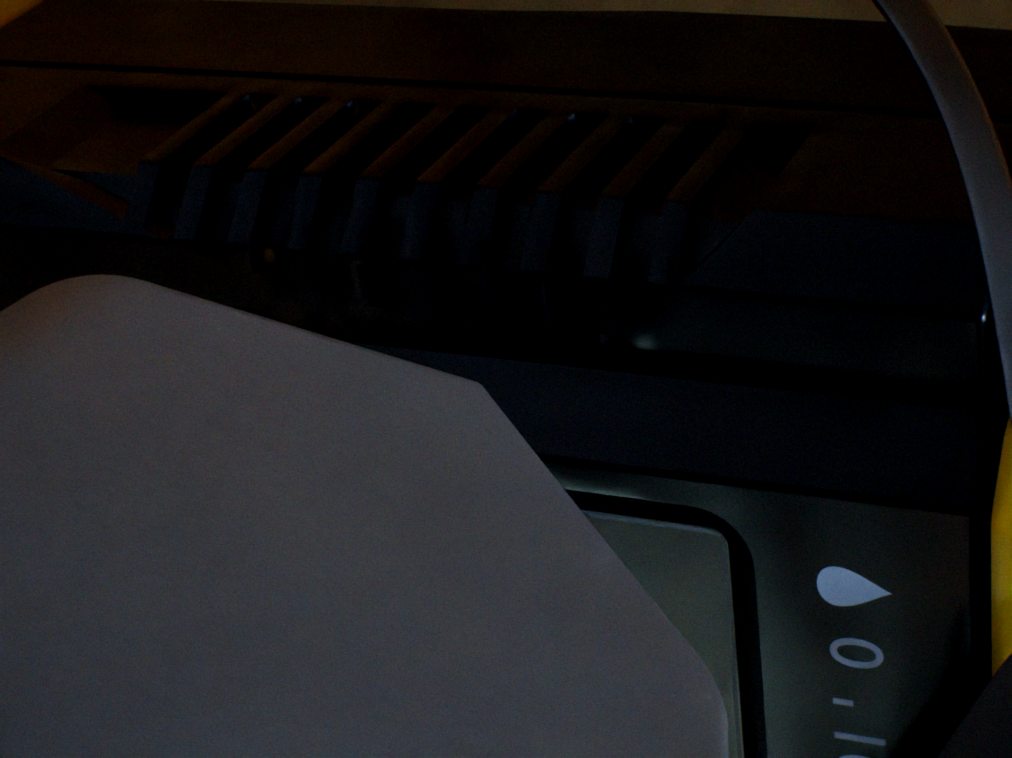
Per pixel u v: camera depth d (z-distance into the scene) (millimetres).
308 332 79
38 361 64
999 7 123
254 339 75
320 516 61
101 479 57
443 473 70
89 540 53
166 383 67
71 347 67
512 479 72
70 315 70
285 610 54
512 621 60
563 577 65
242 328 76
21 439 58
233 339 74
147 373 67
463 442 74
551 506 71
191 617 51
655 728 56
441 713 52
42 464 57
